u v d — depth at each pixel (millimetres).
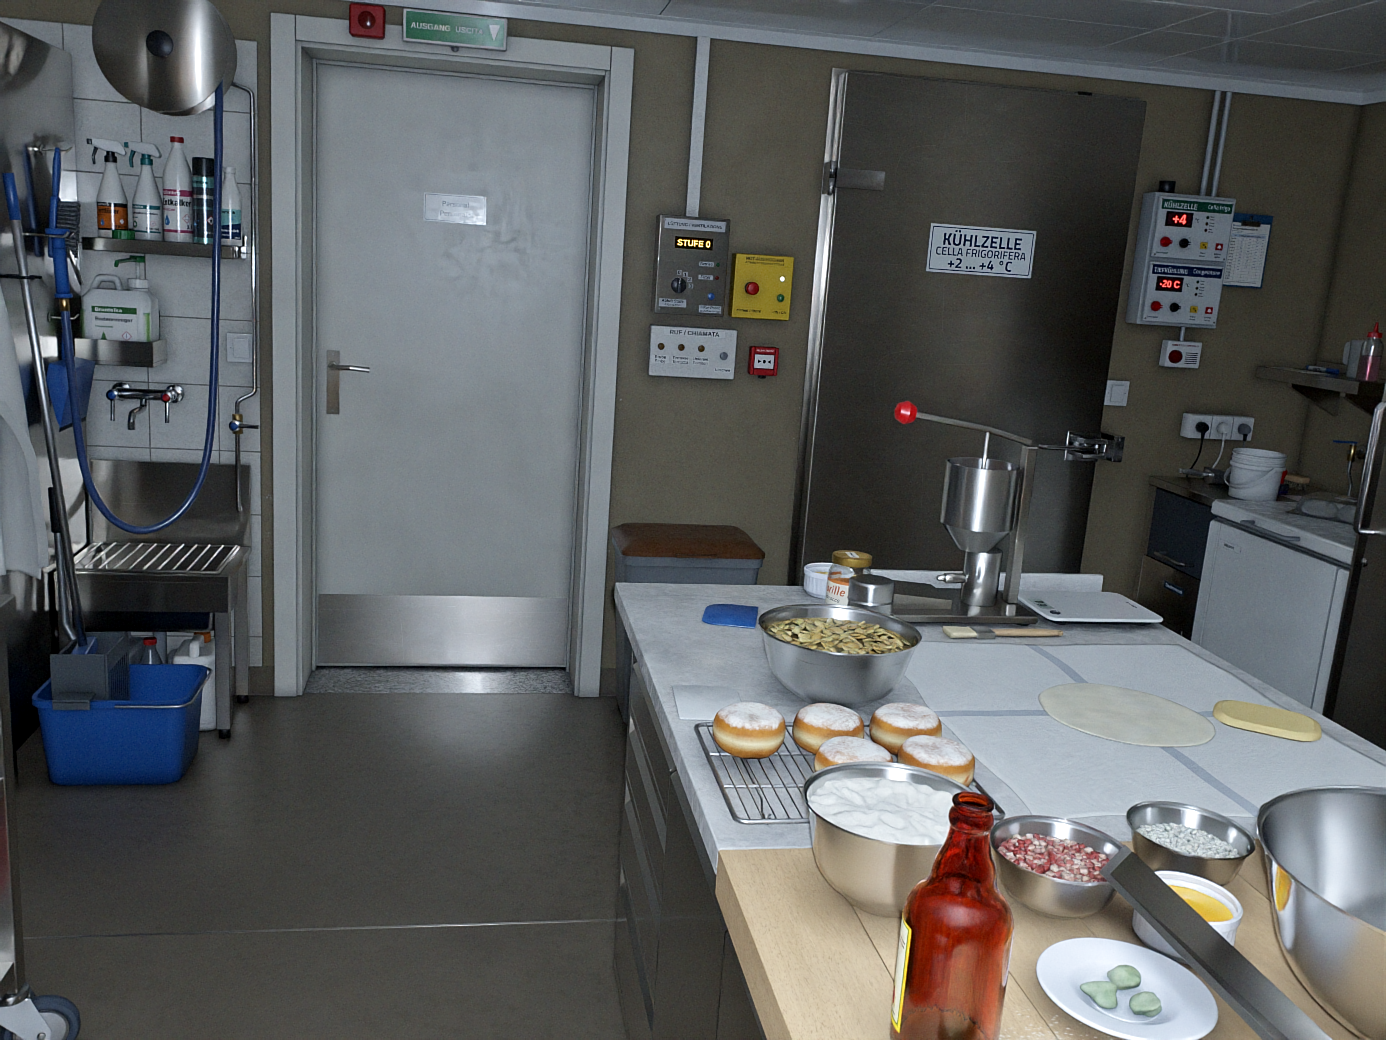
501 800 3213
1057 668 1807
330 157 3748
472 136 3804
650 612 1950
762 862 1162
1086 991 961
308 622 3950
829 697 1532
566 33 3542
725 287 3700
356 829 3002
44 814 2969
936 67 3747
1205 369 4130
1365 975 856
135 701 3079
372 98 3730
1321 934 884
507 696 3956
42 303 3166
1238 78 3900
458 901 2706
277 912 2613
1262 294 4104
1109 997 955
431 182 3814
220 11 3375
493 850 2945
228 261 3518
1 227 2882
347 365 3836
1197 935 535
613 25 3553
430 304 3897
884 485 3928
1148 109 3892
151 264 3485
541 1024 2298
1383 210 3900
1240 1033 945
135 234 3354
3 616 1897
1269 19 3064
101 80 3358
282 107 3442
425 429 3982
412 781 3289
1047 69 3801
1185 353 4061
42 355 3177
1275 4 2884
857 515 3936
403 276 3863
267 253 3537
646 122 3636
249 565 3723
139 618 3382
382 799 3171
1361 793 1071
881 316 3801
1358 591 3000
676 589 2096
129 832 2910
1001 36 3512
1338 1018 904
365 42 3441
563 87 3818
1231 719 1612
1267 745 1555
